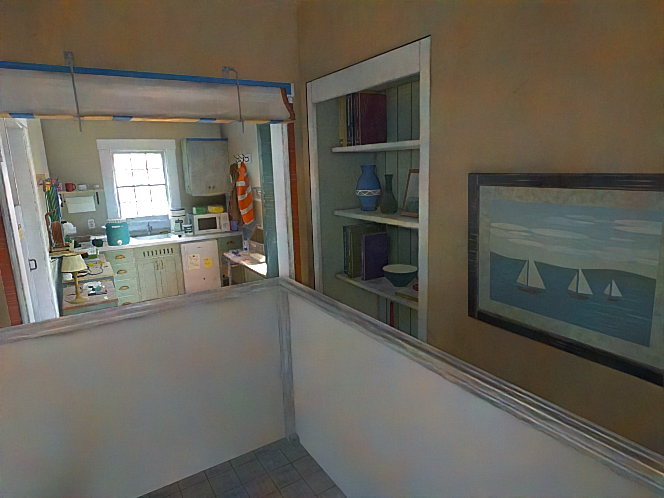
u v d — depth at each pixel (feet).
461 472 2.640
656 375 2.585
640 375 2.664
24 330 3.305
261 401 4.673
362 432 3.600
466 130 3.673
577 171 2.911
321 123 6.119
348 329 3.572
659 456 1.677
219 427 4.445
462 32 3.575
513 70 3.221
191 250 16.938
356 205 6.669
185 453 4.284
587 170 2.853
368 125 5.925
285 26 5.857
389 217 5.439
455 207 3.895
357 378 3.553
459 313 4.025
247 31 5.592
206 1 5.270
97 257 14.373
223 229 17.785
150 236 17.545
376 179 6.129
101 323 3.594
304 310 4.251
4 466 3.454
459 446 2.624
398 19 4.211
